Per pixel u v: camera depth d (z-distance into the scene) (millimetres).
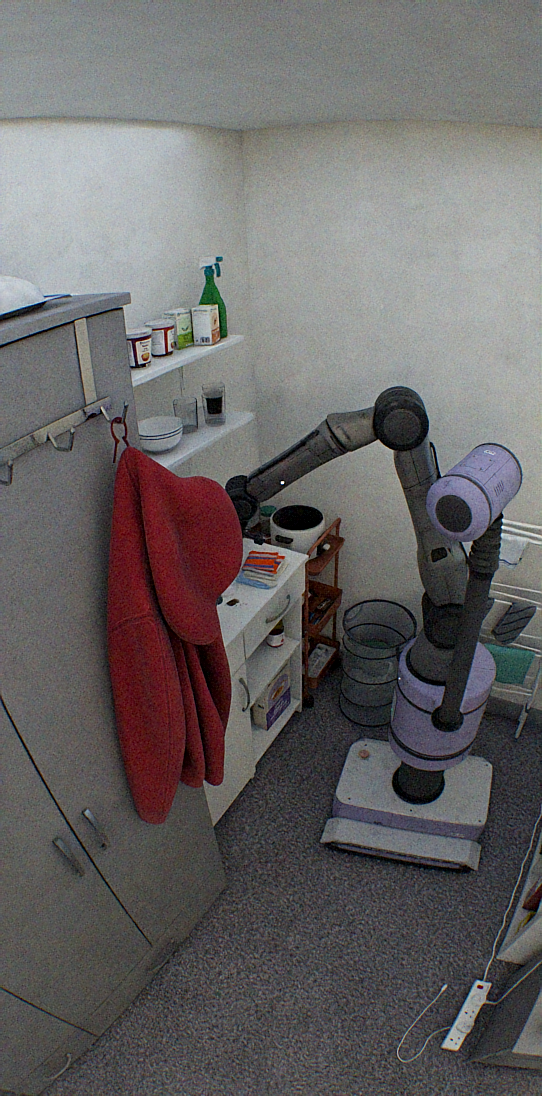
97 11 491
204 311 1630
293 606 2232
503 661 2081
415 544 2264
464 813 1755
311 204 1797
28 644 794
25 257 1214
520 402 1771
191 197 1661
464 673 1283
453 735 1537
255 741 2309
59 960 975
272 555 2091
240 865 1883
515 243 1516
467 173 1473
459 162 1465
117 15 522
